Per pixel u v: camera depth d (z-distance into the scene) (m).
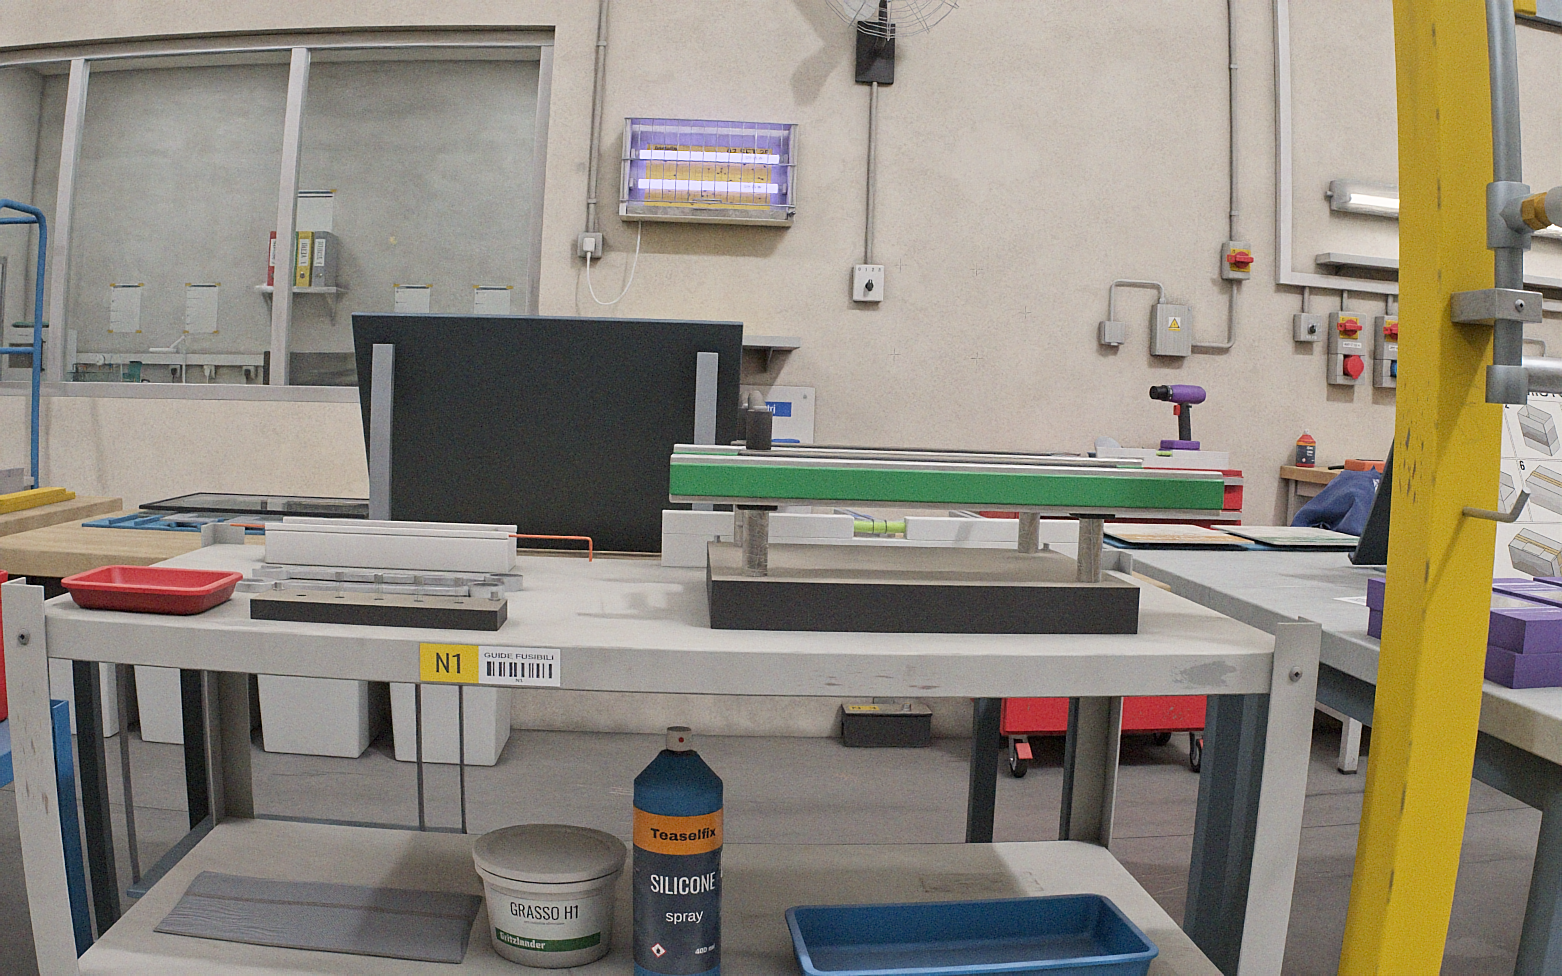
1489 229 0.805
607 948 1.002
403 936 0.995
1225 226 4.242
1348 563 1.874
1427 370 0.866
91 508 2.036
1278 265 4.244
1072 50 4.160
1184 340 4.192
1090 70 4.169
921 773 3.807
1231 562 1.856
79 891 1.168
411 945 0.979
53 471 3.908
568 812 3.293
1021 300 4.188
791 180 3.968
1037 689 0.861
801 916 1.024
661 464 1.641
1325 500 2.313
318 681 3.588
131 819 1.740
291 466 3.992
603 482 1.650
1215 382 4.266
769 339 3.819
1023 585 0.931
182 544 1.584
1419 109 0.867
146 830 2.818
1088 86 4.172
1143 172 4.205
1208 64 4.207
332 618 0.849
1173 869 2.983
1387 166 4.290
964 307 4.171
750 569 0.932
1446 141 0.845
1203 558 1.900
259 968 0.902
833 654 0.846
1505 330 0.801
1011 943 1.045
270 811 3.076
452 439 1.601
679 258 4.077
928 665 0.853
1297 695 0.876
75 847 1.169
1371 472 2.331
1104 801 1.325
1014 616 0.929
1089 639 0.915
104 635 0.798
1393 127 4.285
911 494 0.916
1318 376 4.302
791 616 0.914
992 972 0.918
